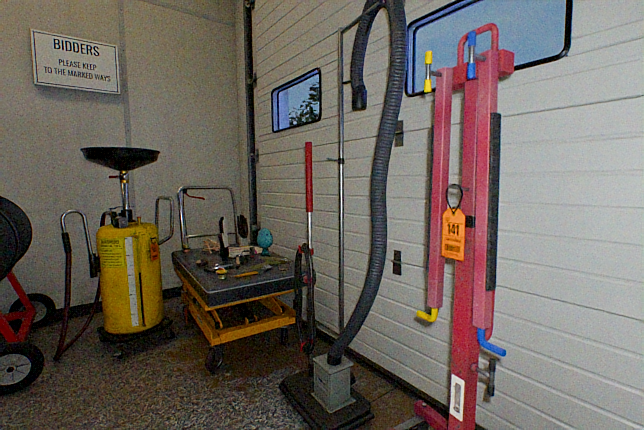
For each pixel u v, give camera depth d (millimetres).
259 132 2574
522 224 1074
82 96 2302
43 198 2216
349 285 1822
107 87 2358
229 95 2955
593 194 915
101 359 1805
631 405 875
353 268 1786
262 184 2596
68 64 2209
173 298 2775
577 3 908
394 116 990
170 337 2039
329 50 1809
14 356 1498
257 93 2552
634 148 837
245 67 2585
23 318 2144
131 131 2508
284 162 2294
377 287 1097
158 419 1342
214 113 2886
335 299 1931
